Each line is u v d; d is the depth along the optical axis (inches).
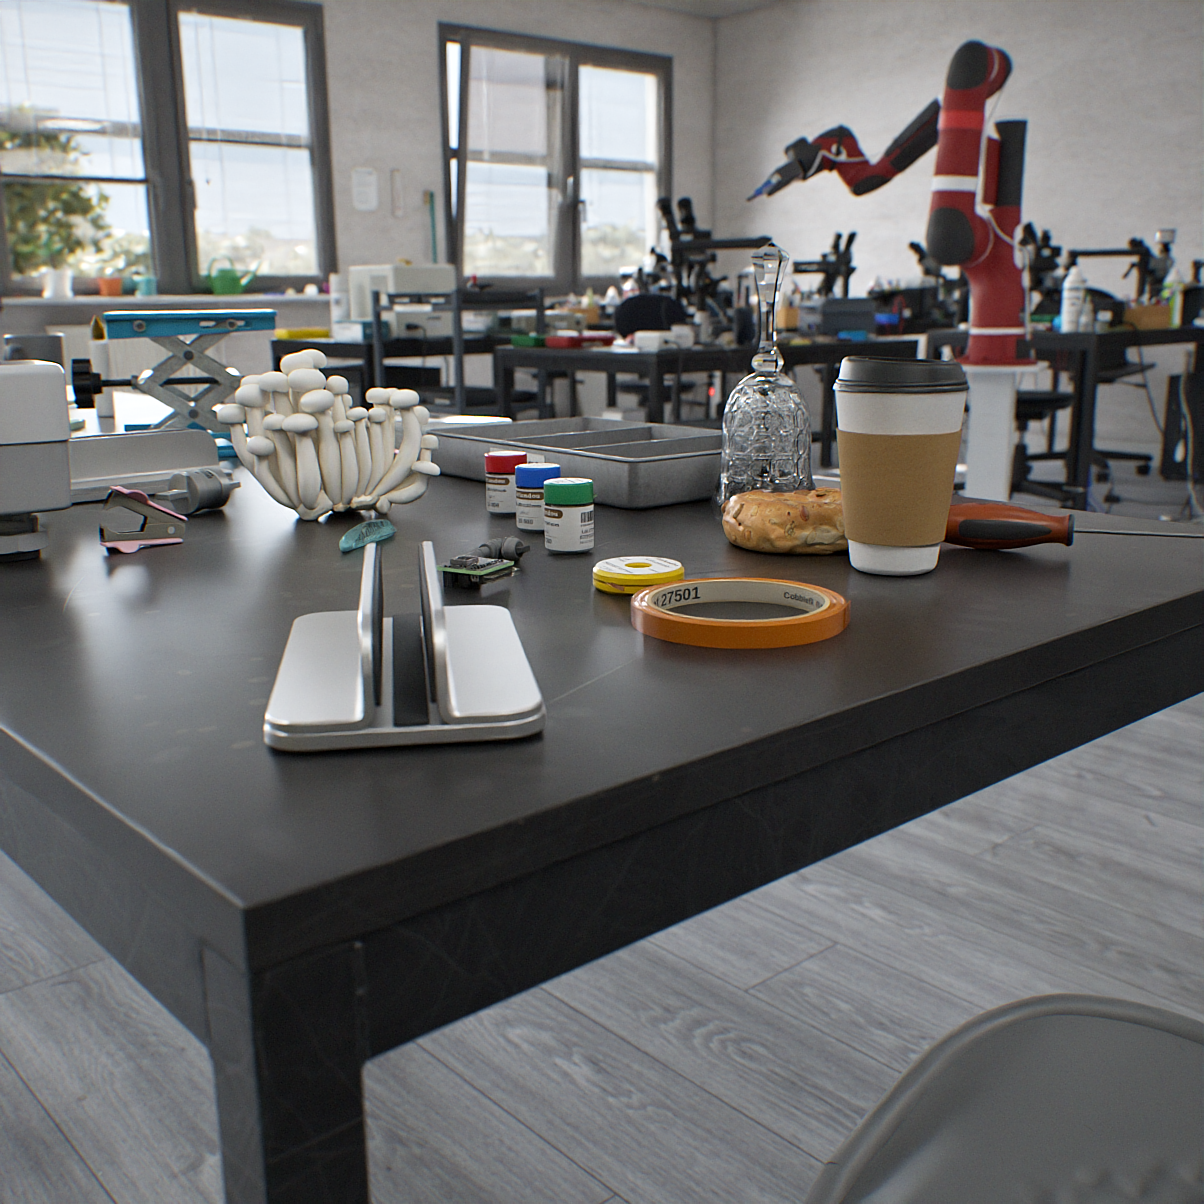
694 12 322.17
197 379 48.71
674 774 15.70
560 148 299.02
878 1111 25.74
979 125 120.97
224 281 249.16
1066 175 264.60
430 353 172.93
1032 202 271.15
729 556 28.03
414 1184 51.84
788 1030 62.35
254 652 20.86
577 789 14.91
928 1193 23.38
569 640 21.36
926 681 18.93
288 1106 12.89
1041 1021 27.10
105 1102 57.39
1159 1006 64.04
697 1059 60.08
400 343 169.52
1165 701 24.54
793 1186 51.46
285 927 12.45
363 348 167.09
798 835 17.74
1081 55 258.15
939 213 123.48
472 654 18.97
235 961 12.45
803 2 306.31
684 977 67.30
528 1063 59.92
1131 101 252.20
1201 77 241.71
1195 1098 25.11
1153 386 258.23
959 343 185.48
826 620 21.15
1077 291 171.80
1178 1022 26.53
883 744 18.69
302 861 13.09
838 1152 25.02
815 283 317.33
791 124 314.85
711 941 71.01
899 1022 62.92
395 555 28.58
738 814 16.81
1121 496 221.57
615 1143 54.20
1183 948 69.64
